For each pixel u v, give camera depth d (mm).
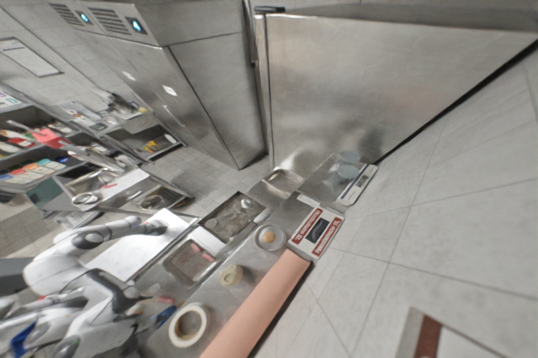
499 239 125
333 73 507
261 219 1107
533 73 250
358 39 404
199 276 891
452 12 451
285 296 382
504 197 145
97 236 638
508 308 95
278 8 447
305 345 225
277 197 1222
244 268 481
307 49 487
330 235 485
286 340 277
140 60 1059
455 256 143
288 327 305
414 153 438
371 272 222
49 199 1500
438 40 338
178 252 960
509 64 349
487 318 99
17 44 1321
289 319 327
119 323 505
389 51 393
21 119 1582
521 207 128
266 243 512
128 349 503
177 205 2053
